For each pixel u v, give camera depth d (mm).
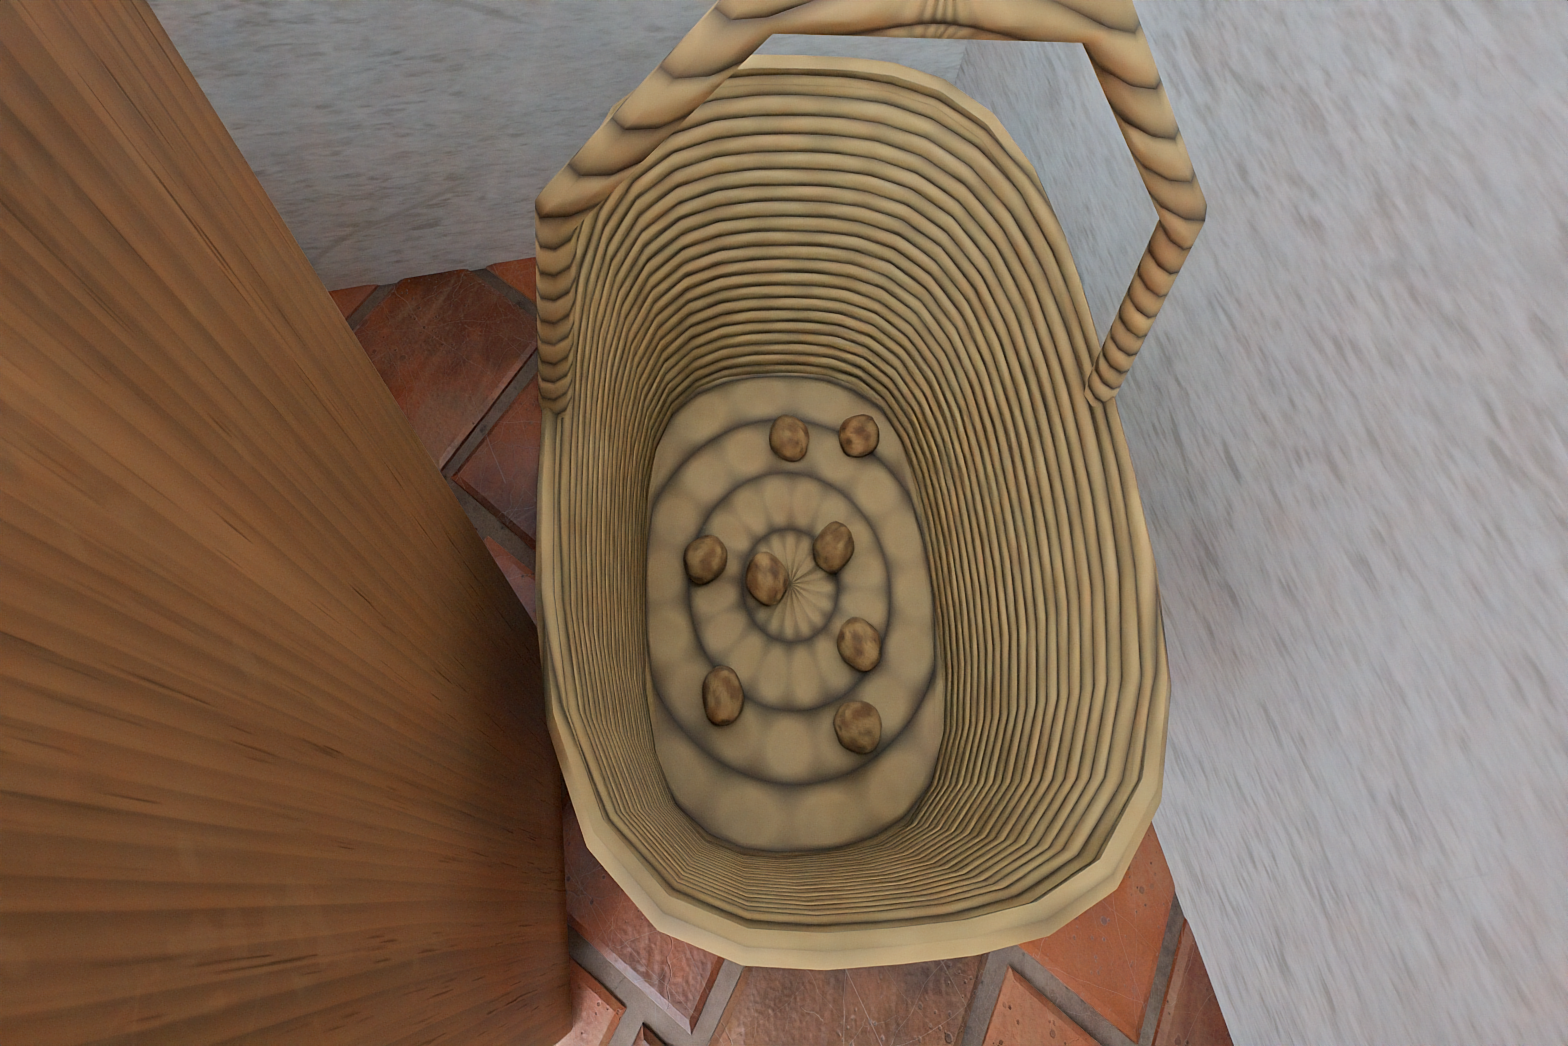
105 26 132
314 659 182
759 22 188
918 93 436
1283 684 387
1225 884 452
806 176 480
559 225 238
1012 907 268
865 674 527
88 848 108
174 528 135
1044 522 402
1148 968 481
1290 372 355
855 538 568
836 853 466
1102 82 216
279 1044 150
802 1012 456
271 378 176
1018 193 418
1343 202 317
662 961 461
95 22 130
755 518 568
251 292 171
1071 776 334
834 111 448
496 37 500
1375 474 321
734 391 611
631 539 492
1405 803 330
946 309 501
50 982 100
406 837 226
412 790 235
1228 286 383
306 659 178
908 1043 454
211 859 135
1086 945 483
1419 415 299
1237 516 400
